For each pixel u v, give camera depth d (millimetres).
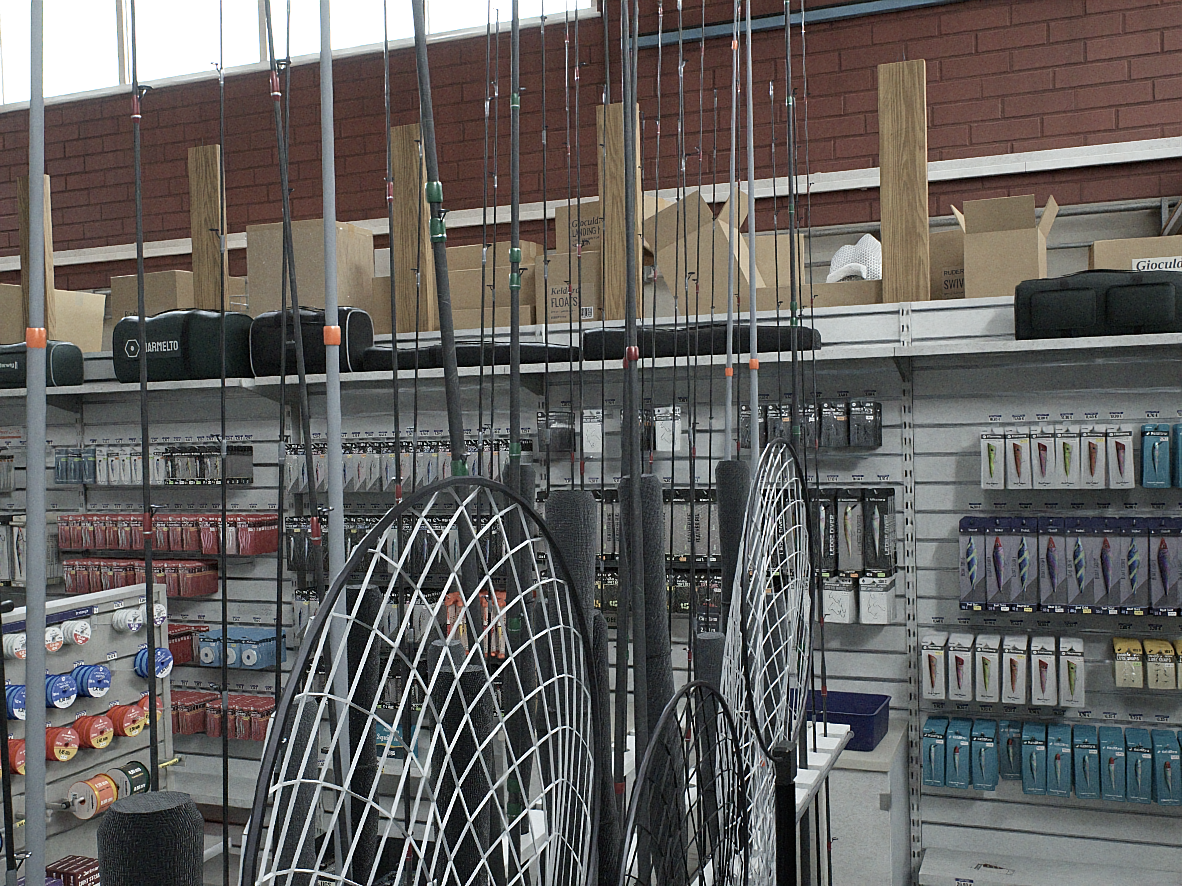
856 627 3796
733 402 3923
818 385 3808
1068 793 3426
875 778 3347
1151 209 5057
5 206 7400
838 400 3798
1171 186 5025
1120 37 5073
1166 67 5014
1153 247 3587
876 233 5477
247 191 6736
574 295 4272
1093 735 3432
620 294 4149
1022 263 3729
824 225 5562
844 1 5486
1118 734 3427
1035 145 5213
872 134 5465
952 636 3573
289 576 4581
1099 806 3554
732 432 3917
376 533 579
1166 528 3292
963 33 5303
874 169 5430
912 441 3695
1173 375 3433
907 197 3783
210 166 4761
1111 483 3336
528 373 4035
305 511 4525
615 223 4145
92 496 4921
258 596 4638
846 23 5487
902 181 3786
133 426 4828
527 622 775
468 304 4603
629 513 1308
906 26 5391
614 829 1143
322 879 4260
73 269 7223
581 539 1079
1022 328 3377
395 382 1070
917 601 3723
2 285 5325
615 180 4138
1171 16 4999
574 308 4274
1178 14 4989
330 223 967
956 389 3654
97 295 5470
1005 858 3628
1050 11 5169
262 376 4325
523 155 6106
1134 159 5027
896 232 3800
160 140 6944
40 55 865
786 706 1855
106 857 569
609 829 1138
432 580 4352
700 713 1535
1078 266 5170
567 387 4125
